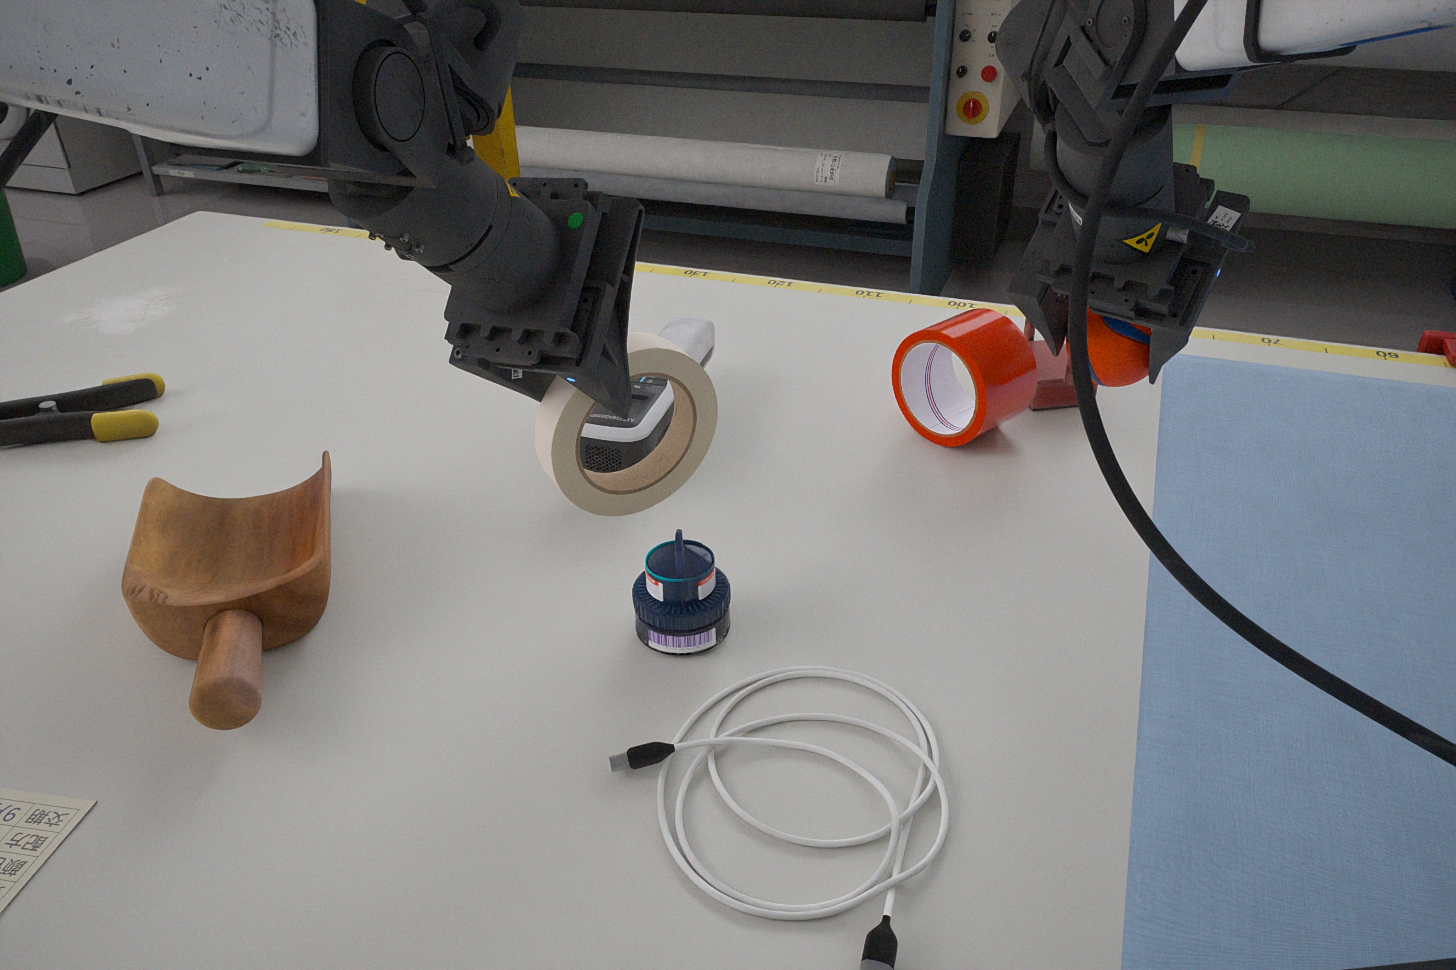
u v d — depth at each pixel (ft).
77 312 3.871
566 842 1.849
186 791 1.960
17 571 2.543
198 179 15.206
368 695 2.166
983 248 10.988
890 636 2.292
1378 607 2.344
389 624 2.354
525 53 13.033
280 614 2.234
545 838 1.857
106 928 1.721
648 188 10.380
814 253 12.289
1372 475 2.798
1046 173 12.059
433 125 1.428
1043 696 2.131
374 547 2.602
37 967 1.665
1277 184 9.538
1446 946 1.653
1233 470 2.830
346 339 3.633
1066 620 2.327
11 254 11.828
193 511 2.653
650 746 1.975
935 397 3.059
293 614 2.252
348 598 2.434
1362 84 10.628
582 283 1.822
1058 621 2.325
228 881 1.793
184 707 2.145
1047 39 1.943
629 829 1.871
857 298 3.860
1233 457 2.885
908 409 3.007
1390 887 1.744
